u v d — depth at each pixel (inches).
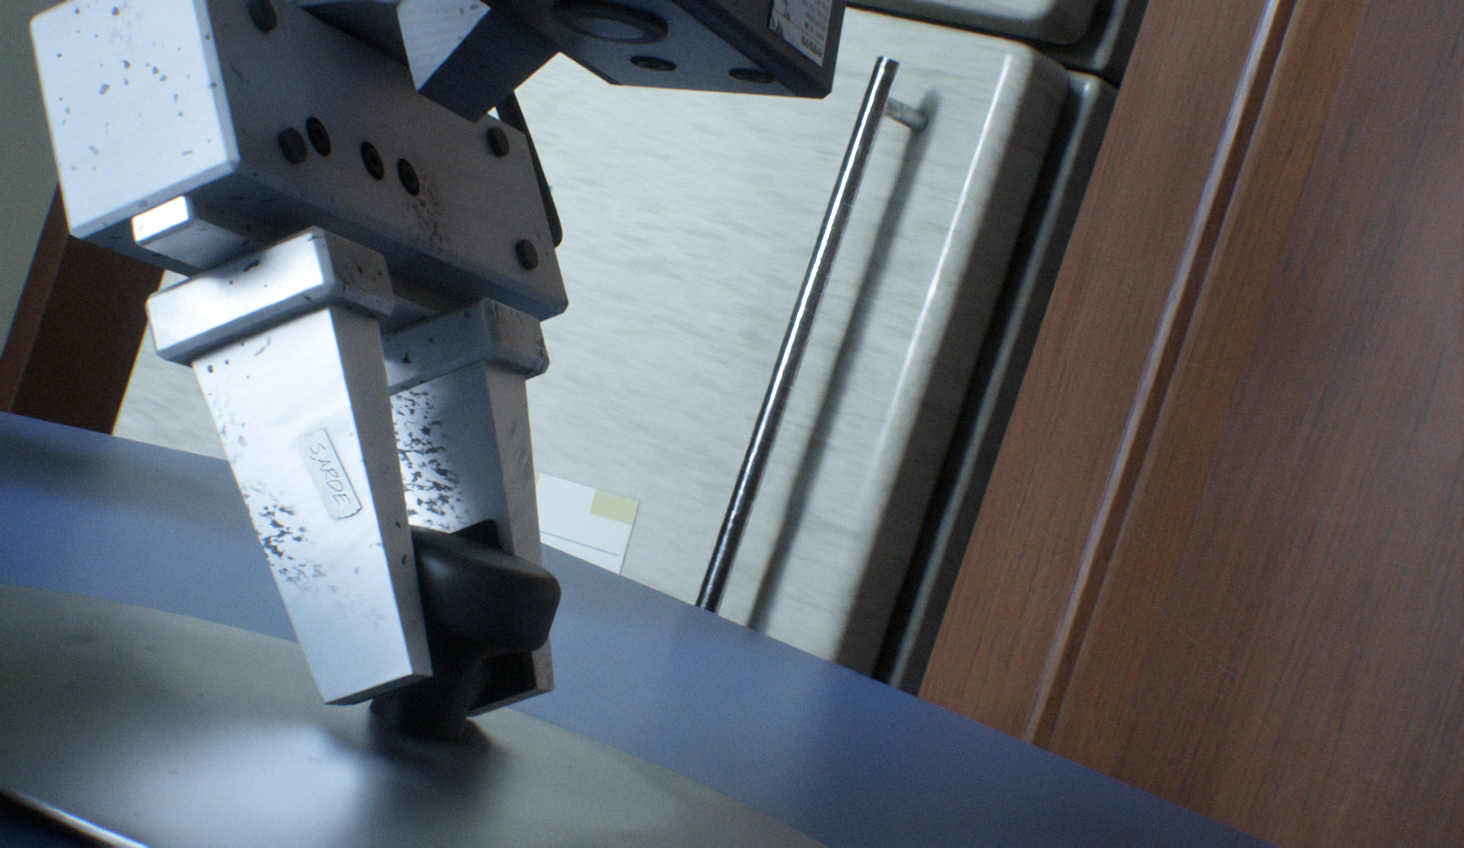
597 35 16.89
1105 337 45.17
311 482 16.16
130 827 13.28
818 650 46.15
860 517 46.12
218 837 13.48
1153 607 43.68
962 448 47.97
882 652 48.21
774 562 47.05
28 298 103.97
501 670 17.58
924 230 46.38
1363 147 42.79
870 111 45.53
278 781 14.56
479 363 18.13
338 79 17.18
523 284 19.00
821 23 17.57
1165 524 43.92
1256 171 44.25
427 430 18.21
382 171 17.31
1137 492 44.54
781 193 48.63
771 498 47.38
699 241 49.68
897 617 48.16
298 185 16.07
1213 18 45.03
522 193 19.61
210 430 57.67
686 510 48.59
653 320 50.03
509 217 19.19
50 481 27.48
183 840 13.31
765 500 47.46
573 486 50.47
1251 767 41.92
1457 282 41.28
